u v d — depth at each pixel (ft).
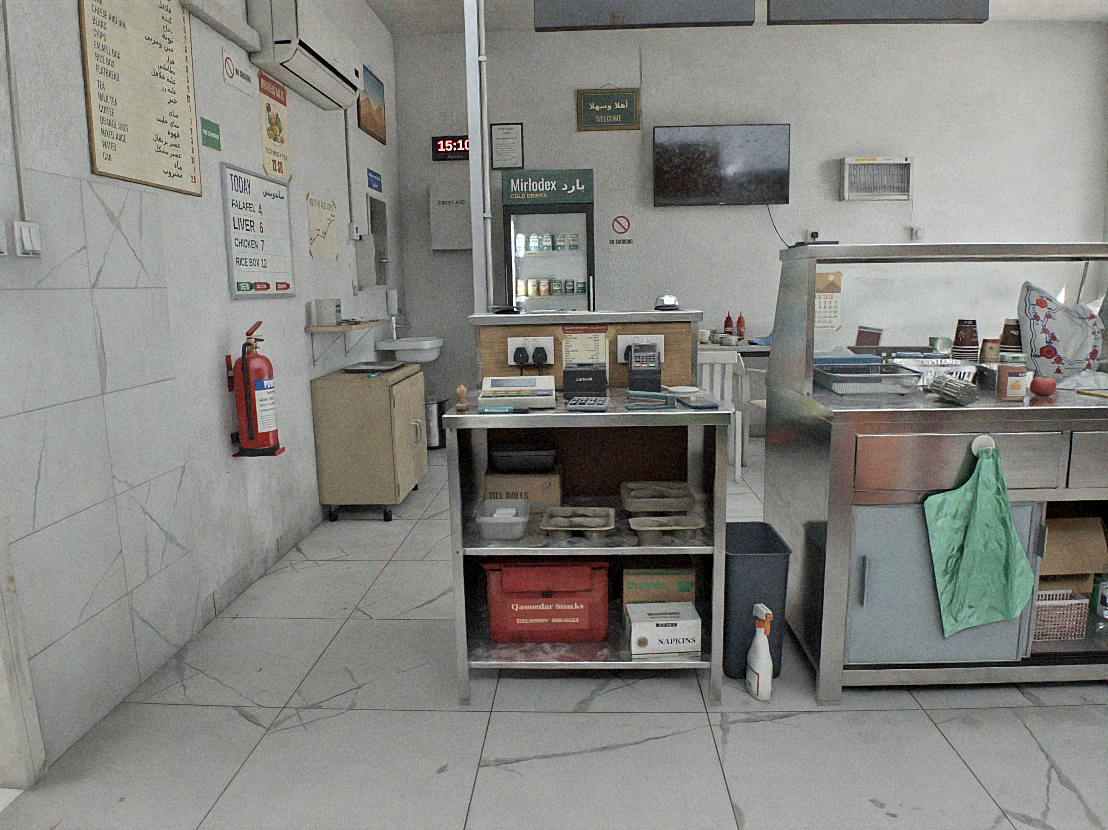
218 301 9.281
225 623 8.899
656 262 18.410
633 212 18.238
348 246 14.430
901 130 17.604
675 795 5.714
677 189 17.831
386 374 12.857
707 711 6.858
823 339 18.518
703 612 7.976
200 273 8.840
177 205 8.325
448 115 18.067
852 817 5.387
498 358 8.164
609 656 7.134
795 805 5.547
